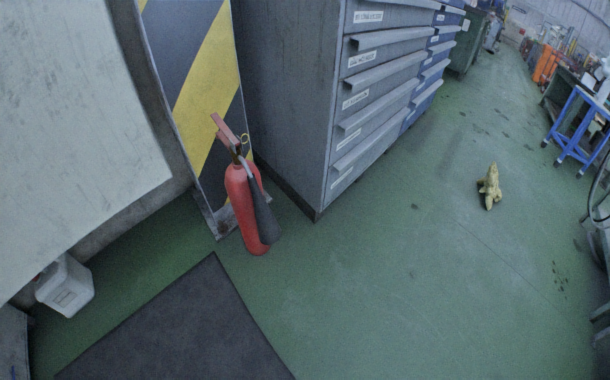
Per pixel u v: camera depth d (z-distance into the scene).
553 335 0.524
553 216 0.955
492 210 0.993
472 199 1.044
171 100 0.498
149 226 0.869
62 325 0.507
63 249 0.388
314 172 0.739
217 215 0.846
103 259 0.732
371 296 0.727
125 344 0.536
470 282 0.741
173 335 0.590
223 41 0.525
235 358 0.572
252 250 0.793
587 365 0.373
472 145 1.400
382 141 1.020
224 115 0.650
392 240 0.881
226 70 0.577
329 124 0.575
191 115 0.564
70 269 0.534
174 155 0.880
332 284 0.756
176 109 0.521
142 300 0.655
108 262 0.728
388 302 0.711
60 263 0.494
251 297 0.713
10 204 0.237
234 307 0.677
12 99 0.191
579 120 1.727
